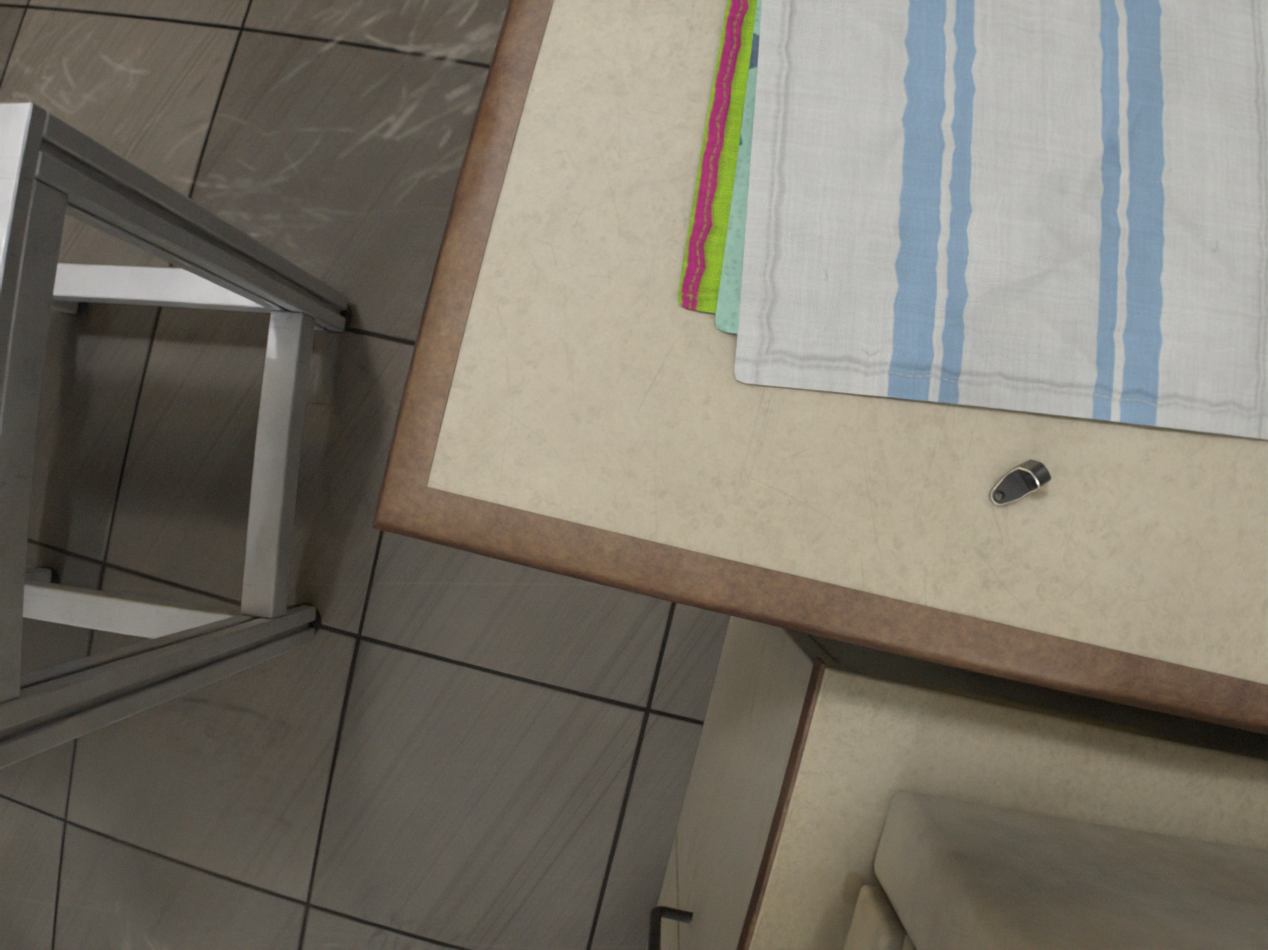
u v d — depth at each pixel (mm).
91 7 1059
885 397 290
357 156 1049
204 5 1055
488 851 1049
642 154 292
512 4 298
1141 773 436
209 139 1055
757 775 559
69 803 1063
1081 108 284
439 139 1047
